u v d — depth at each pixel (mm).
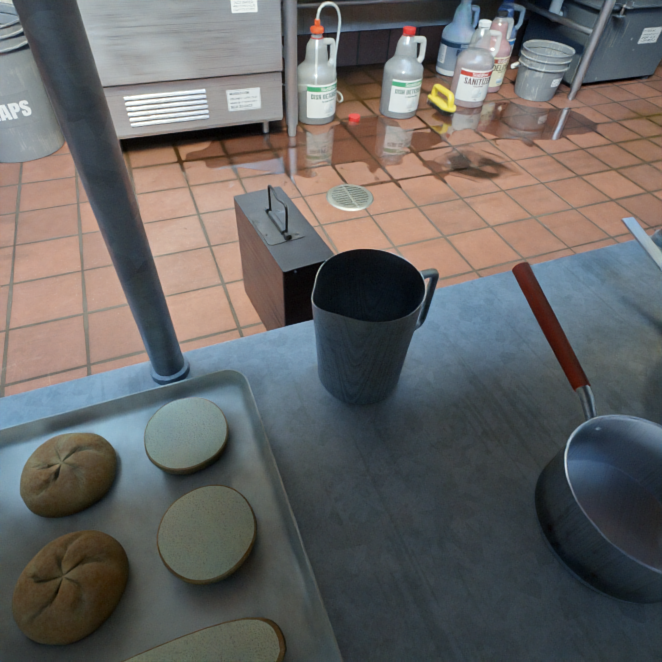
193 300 1107
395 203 1432
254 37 1406
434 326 739
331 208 1397
